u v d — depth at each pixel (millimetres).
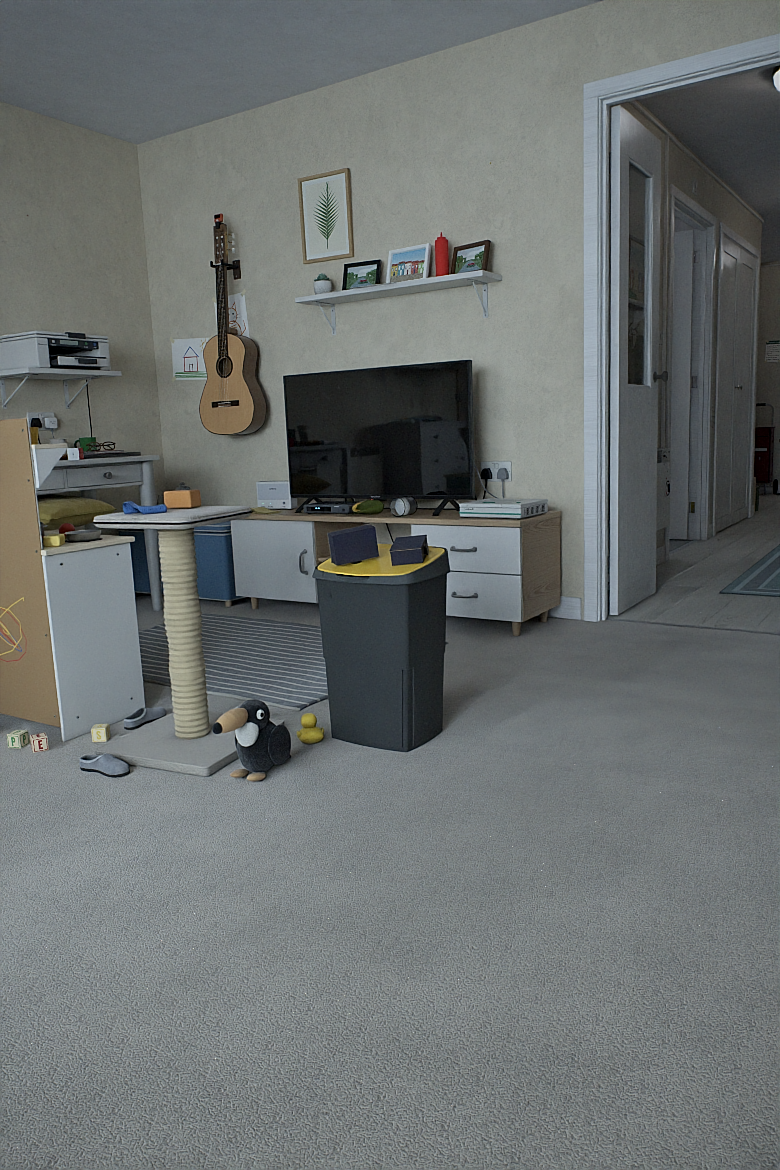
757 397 9023
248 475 4499
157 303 4643
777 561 4854
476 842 1726
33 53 3428
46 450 2298
